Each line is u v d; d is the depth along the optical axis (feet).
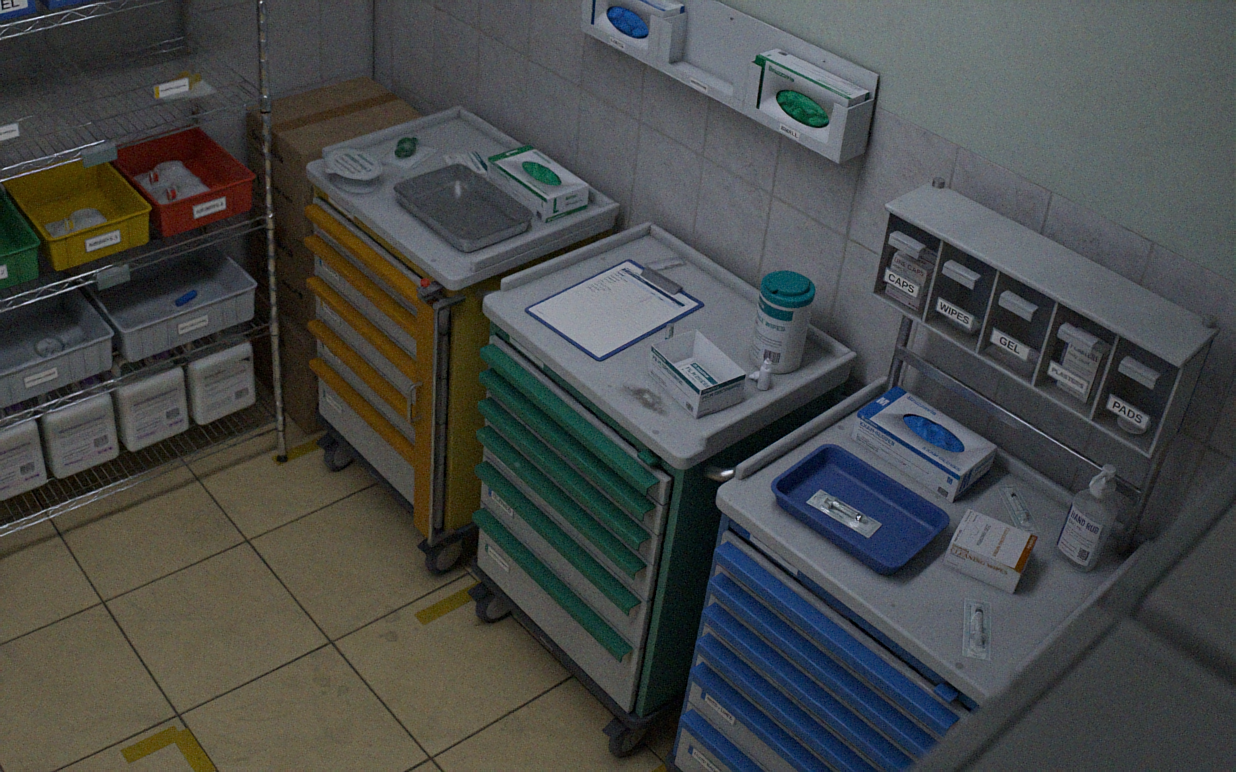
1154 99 6.502
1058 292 6.523
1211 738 1.911
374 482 11.986
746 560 7.370
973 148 7.554
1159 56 6.423
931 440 7.570
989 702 2.025
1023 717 1.985
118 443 12.317
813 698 7.060
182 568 10.925
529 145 10.780
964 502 7.364
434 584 10.867
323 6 12.403
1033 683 2.055
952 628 6.493
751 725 7.556
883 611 6.620
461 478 10.389
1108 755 1.900
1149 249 6.709
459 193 10.478
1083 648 2.118
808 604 7.054
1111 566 6.842
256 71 12.223
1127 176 6.736
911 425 7.703
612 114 10.229
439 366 9.883
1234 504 2.455
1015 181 7.353
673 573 8.301
